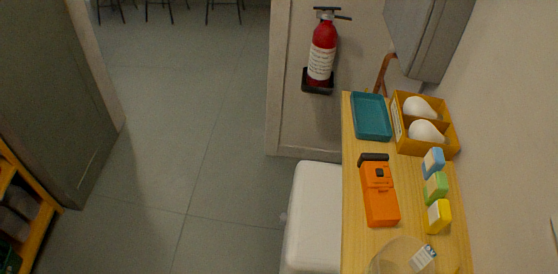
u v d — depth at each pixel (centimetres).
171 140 184.1
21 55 89.7
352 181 54.2
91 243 137.7
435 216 44.1
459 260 43.9
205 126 192.3
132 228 145.8
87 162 151.2
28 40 91.6
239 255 141.0
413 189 53.3
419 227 48.3
